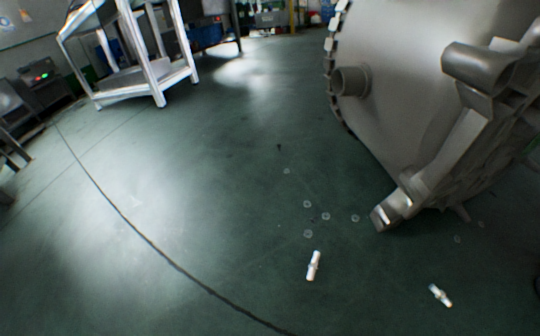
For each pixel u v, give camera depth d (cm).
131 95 94.5
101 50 223.1
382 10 18.6
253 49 204.6
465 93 9.0
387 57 19.2
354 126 36.4
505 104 8.7
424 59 14.1
